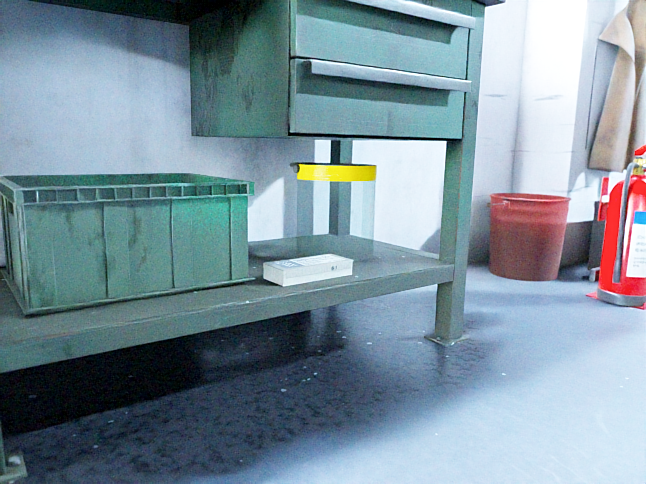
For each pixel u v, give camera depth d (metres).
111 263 0.875
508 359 1.201
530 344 1.296
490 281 1.904
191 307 0.881
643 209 1.562
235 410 0.945
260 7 0.983
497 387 1.059
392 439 0.862
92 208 0.847
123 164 1.298
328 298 1.040
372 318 1.467
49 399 0.970
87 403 0.959
